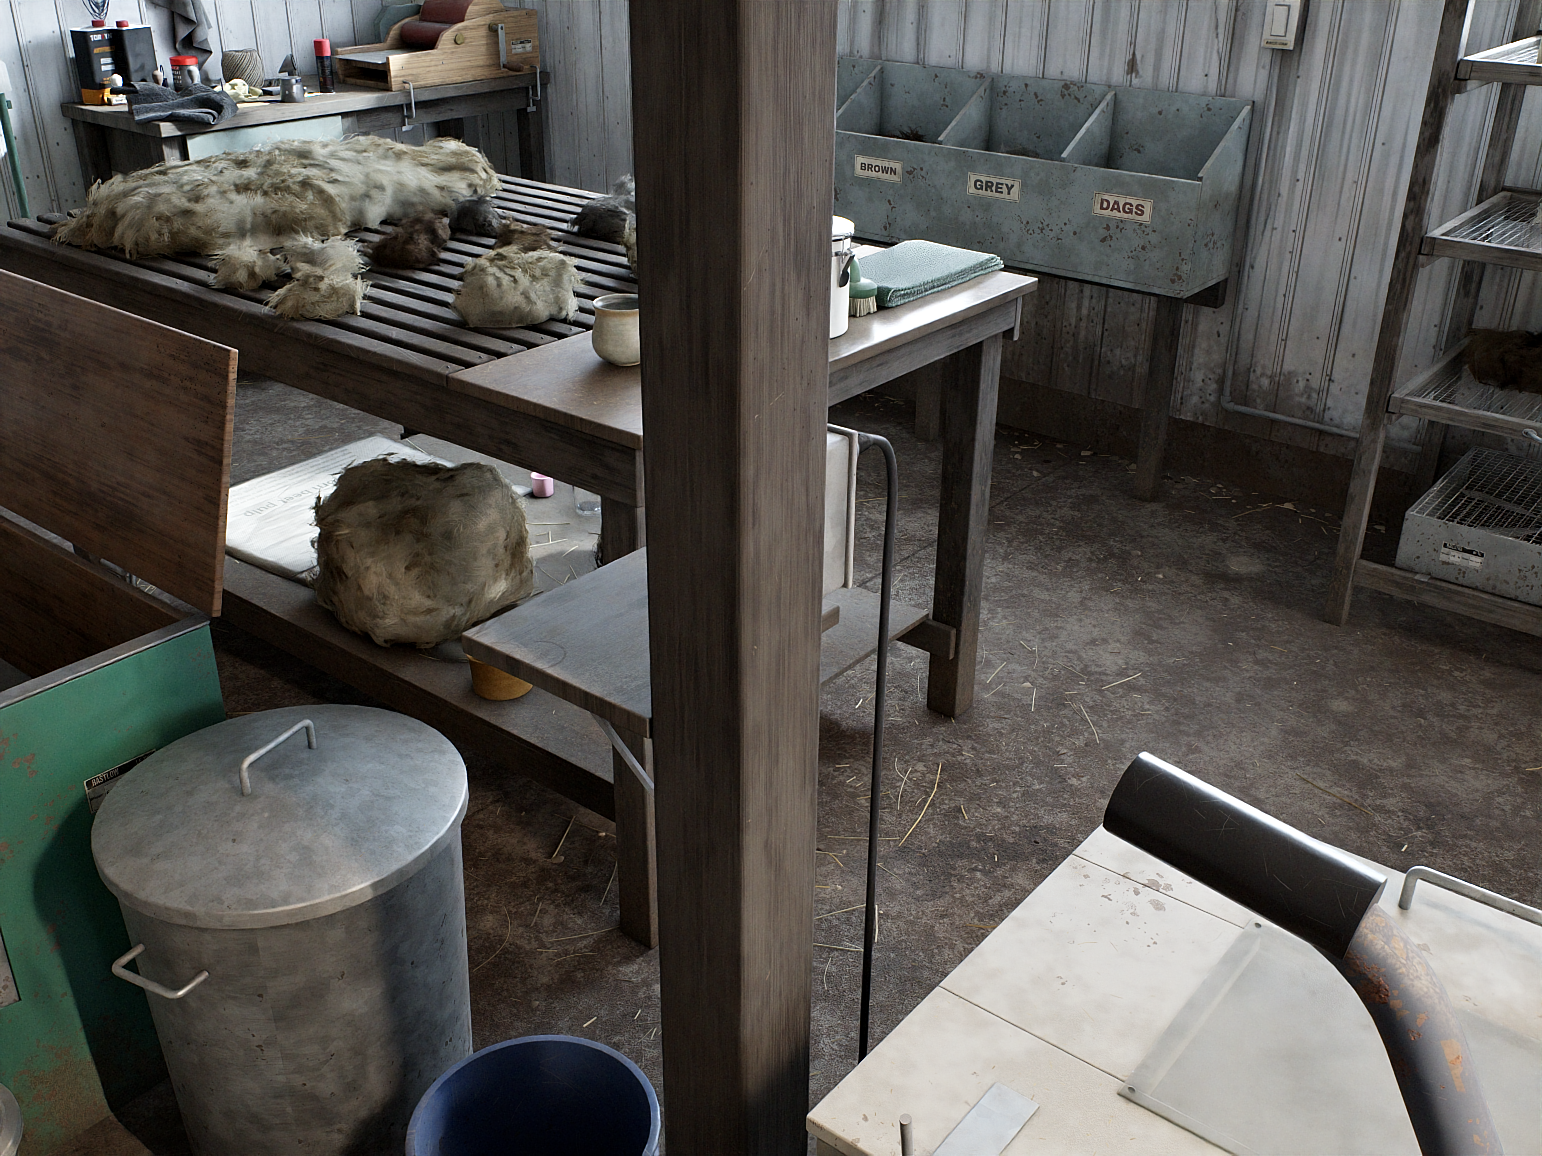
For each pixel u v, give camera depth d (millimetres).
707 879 1076
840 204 3908
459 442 1977
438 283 2329
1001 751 2625
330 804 1550
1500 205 3010
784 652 1006
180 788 1581
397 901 1531
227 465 1709
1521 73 2513
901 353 2173
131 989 1820
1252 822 493
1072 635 3020
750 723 997
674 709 1033
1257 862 485
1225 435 3732
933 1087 1063
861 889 2270
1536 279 3159
